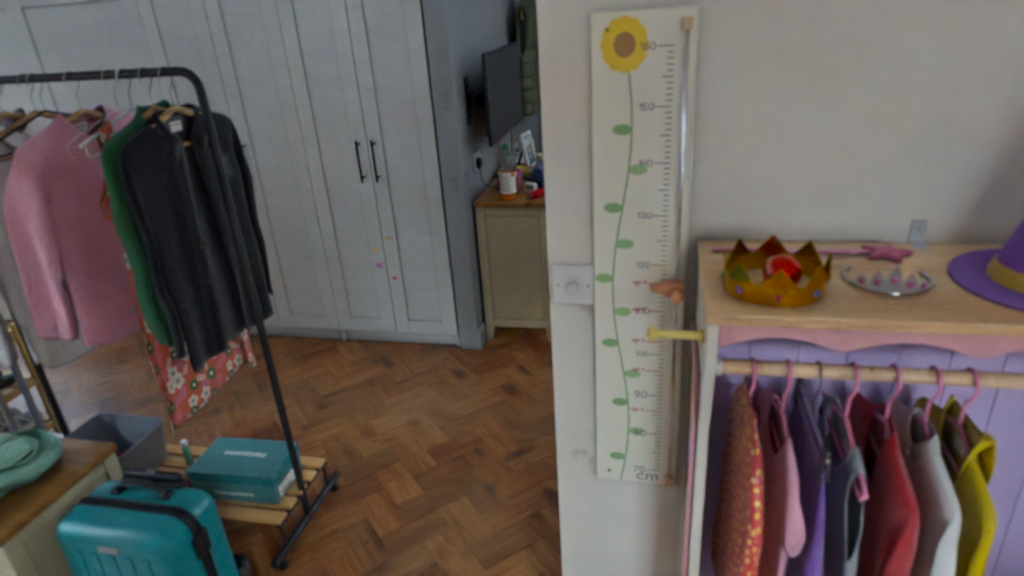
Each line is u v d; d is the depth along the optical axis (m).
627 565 1.621
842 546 1.057
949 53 1.027
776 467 1.091
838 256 1.108
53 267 1.729
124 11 3.084
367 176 3.166
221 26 3.003
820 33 1.052
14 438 1.744
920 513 1.037
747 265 1.085
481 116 3.364
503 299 3.438
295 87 3.053
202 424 2.980
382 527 2.320
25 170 1.656
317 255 3.416
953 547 0.968
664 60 1.106
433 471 2.579
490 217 3.258
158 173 1.705
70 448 1.923
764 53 1.081
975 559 0.968
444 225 3.191
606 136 1.179
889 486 1.013
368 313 3.512
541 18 1.130
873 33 1.037
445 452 2.683
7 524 1.644
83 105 3.354
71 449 1.918
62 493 1.768
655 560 1.595
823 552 1.143
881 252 1.092
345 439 2.807
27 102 3.456
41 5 3.160
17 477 1.716
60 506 1.784
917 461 1.052
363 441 2.786
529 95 3.907
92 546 1.655
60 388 3.359
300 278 3.509
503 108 3.294
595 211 1.243
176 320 1.780
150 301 1.760
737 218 1.205
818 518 1.010
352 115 3.051
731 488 1.230
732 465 1.219
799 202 1.169
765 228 1.201
